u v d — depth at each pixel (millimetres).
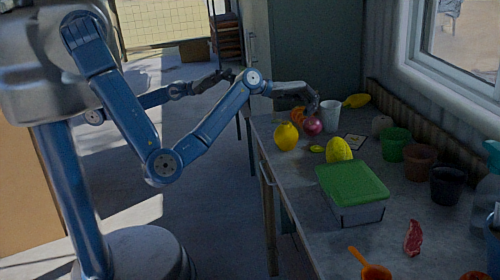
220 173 3189
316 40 1901
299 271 1947
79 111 1528
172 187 3078
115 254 2067
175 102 4545
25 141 2359
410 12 1543
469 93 1291
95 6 1415
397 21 1603
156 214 2807
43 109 1439
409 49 1595
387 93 1715
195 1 10378
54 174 1613
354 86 2031
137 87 5086
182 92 1839
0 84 1384
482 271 992
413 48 1596
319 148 1553
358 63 1984
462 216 1168
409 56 1607
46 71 1414
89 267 1825
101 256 1838
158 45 6095
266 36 1917
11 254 2571
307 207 1266
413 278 992
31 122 1448
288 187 1368
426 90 1480
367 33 1881
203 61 5787
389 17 1686
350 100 1832
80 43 1297
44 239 2624
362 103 1819
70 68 1460
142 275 1926
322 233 1159
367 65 1940
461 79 1354
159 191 3047
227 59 5375
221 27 5295
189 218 2737
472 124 1266
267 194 1997
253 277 2240
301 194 1327
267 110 2185
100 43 1302
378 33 1793
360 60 1979
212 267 2331
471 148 1296
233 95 1448
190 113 4246
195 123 4023
